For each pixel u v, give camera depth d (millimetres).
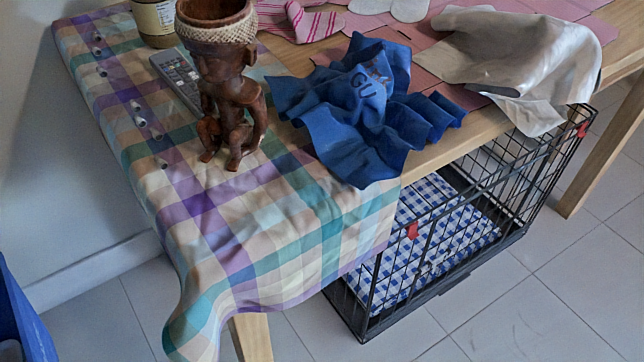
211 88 539
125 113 661
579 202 1437
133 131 637
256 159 609
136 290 1323
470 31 752
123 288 1329
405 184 613
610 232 1474
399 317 1255
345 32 798
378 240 670
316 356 1212
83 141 1025
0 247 1081
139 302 1300
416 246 1399
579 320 1284
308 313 1287
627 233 1473
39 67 873
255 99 542
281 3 854
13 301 941
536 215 1377
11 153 950
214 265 504
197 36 458
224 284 514
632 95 1164
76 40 772
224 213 552
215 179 586
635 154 1696
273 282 568
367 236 639
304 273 596
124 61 740
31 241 1119
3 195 1000
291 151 619
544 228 1480
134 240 1294
